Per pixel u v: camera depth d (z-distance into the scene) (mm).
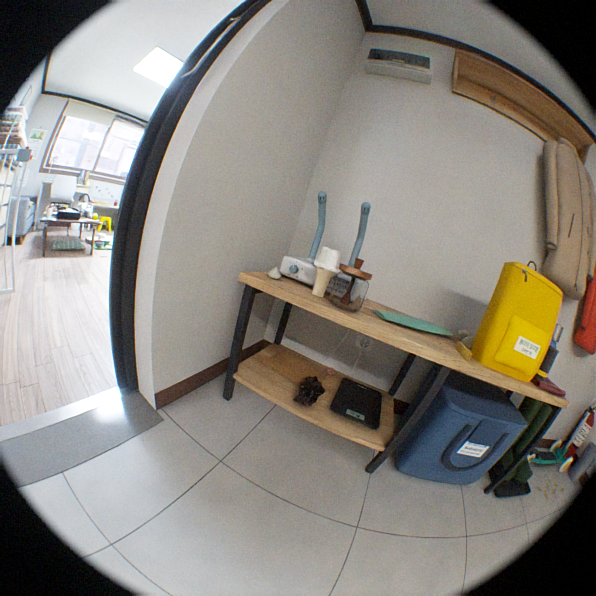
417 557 144
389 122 697
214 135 366
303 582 115
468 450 368
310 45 404
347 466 492
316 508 334
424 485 408
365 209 559
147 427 400
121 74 902
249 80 344
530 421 374
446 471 392
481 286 636
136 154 318
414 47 516
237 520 257
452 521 232
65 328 515
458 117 557
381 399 668
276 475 418
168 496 248
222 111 344
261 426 583
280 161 622
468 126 547
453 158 616
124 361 456
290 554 193
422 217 709
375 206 777
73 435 219
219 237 528
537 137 357
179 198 370
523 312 314
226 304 663
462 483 369
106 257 1481
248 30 252
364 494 389
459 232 655
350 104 747
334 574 138
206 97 306
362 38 614
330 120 786
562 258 358
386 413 617
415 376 766
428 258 718
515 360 312
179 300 473
